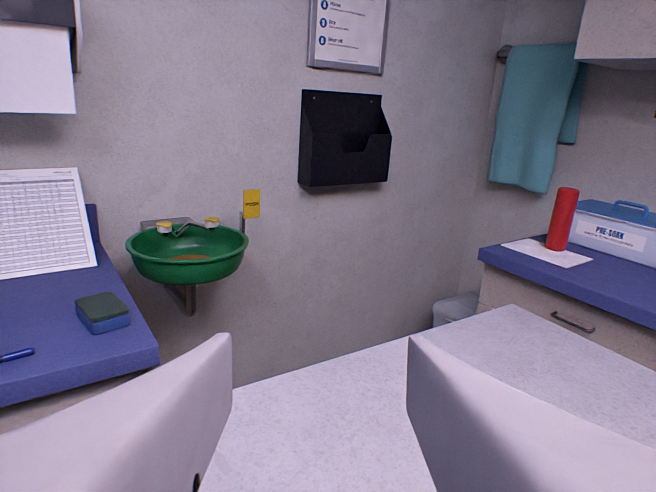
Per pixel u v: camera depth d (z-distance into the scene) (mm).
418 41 1601
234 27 1220
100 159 1129
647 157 1466
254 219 1437
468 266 2141
